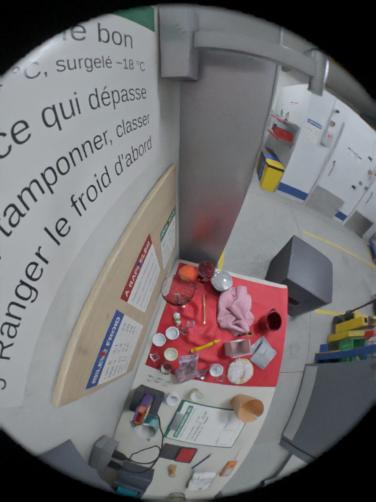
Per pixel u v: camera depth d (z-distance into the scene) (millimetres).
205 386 443
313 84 65
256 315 595
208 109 242
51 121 54
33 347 76
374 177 940
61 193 93
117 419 328
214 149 328
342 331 912
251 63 111
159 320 600
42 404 65
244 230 2062
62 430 72
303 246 1210
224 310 590
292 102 1400
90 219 137
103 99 82
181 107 252
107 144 120
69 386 105
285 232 2060
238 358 499
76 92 55
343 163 1304
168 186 317
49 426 55
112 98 91
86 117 80
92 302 154
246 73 137
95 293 160
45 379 84
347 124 734
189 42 70
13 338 57
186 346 539
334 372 567
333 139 1153
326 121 991
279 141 2366
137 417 248
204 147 332
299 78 1153
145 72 101
